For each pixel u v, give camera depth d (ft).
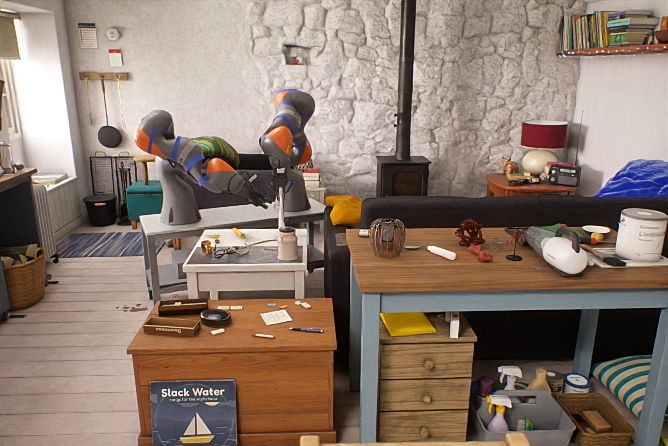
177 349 6.295
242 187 8.811
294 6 15.504
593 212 8.029
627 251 6.292
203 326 6.821
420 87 16.261
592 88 15.651
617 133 14.407
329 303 7.507
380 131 16.603
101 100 16.152
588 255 6.422
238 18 15.701
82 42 15.622
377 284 5.627
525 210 7.972
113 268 12.778
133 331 9.754
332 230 9.048
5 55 14.157
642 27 12.737
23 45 14.854
